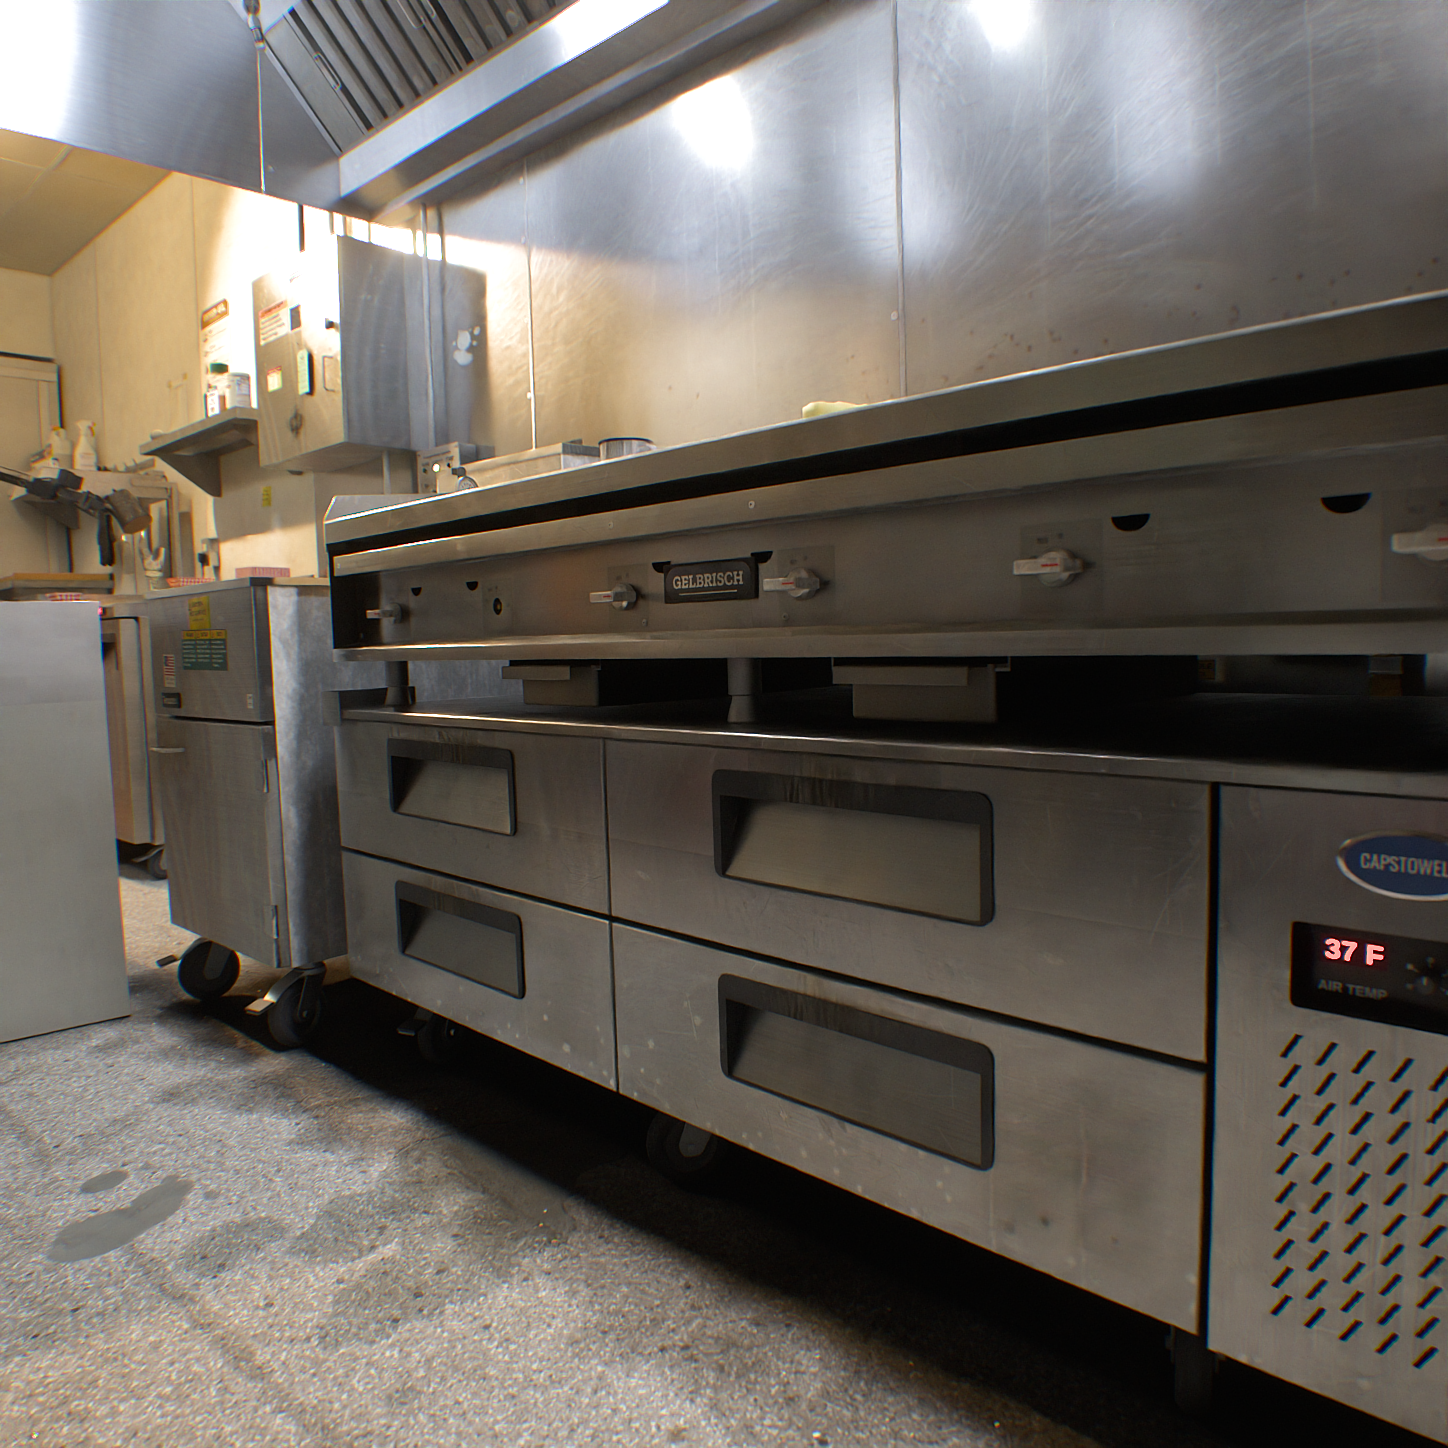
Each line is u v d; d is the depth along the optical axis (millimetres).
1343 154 1606
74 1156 1592
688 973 1294
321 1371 1104
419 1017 1892
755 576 1238
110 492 4359
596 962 1420
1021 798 961
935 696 1072
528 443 2994
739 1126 1252
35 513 5589
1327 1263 803
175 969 2543
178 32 2880
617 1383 1080
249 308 4093
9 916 2061
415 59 2839
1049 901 949
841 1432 1002
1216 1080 855
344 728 1881
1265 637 809
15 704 2055
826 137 2244
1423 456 768
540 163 2870
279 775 1953
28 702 2070
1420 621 736
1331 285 1634
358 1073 1898
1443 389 714
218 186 4209
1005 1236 1006
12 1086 1857
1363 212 1595
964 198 2043
